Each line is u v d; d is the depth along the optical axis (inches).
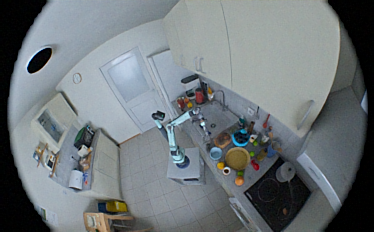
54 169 17.28
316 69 4.59
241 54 15.75
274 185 20.38
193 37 26.27
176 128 101.29
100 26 22.61
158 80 60.57
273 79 12.23
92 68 52.67
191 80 59.46
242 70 17.83
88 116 68.89
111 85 68.40
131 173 72.70
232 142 38.49
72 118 48.83
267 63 11.82
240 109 43.21
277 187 19.32
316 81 5.22
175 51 46.22
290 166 19.24
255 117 33.49
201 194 52.40
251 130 36.91
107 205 39.42
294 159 20.53
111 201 42.49
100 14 14.55
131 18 33.31
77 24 10.02
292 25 4.48
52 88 30.88
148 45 65.12
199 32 22.42
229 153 35.24
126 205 49.63
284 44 7.36
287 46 7.12
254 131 38.76
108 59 55.99
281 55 8.79
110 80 65.91
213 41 20.31
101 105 71.70
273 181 21.54
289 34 5.75
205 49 24.98
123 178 69.42
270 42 9.19
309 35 3.18
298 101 9.16
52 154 22.44
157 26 58.59
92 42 32.36
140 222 39.51
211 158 36.08
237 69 18.97
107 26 27.01
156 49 69.65
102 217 21.93
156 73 57.57
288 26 5.09
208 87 62.30
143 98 88.24
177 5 20.98
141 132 106.22
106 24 24.49
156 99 94.58
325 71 3.35
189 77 63.49
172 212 45.64
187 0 16.38
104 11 14.42
